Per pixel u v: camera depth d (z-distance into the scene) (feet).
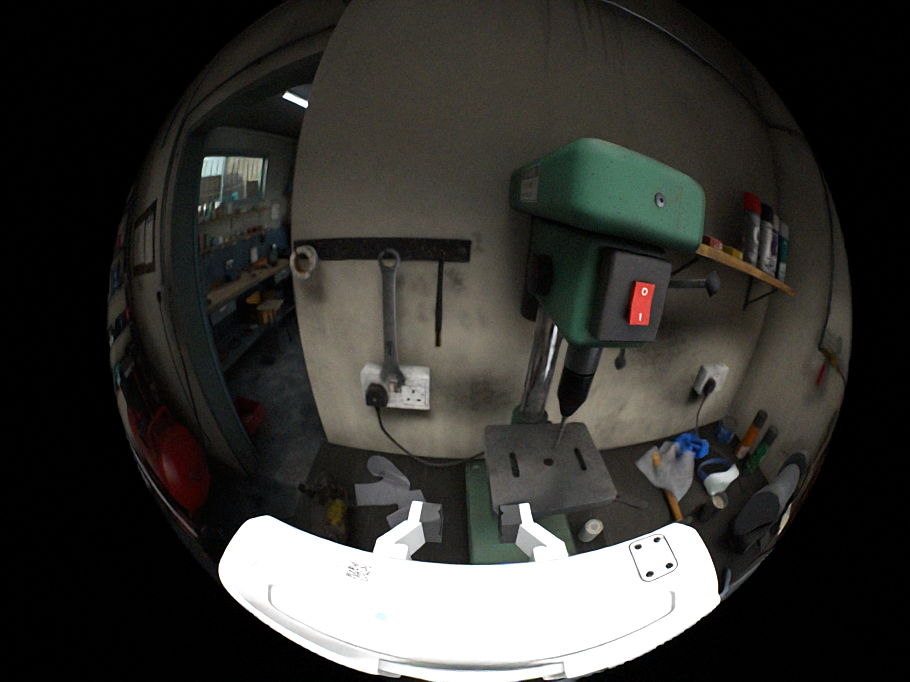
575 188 0.630
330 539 1.178
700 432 2.536
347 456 2.175
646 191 0.596
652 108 1.366
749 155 1.398
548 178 0.818
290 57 1.364
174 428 1.967
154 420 1.330
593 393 2.241
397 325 1.914
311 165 1.447
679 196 0.598
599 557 0.231
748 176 1.504
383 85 1.281
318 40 1.345
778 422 1.572
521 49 1.212
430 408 2.188
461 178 1.588
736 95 1.062
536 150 1.535
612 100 1.370
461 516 1.793
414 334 1.945
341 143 1.419
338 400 2.130
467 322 1.935
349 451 2.237
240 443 3.758
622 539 1.473
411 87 1.312
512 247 1.766
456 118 1.431
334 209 1.588
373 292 1.817
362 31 1.012
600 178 0.587
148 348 2.498
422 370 1.987
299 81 1.812
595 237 0.748
